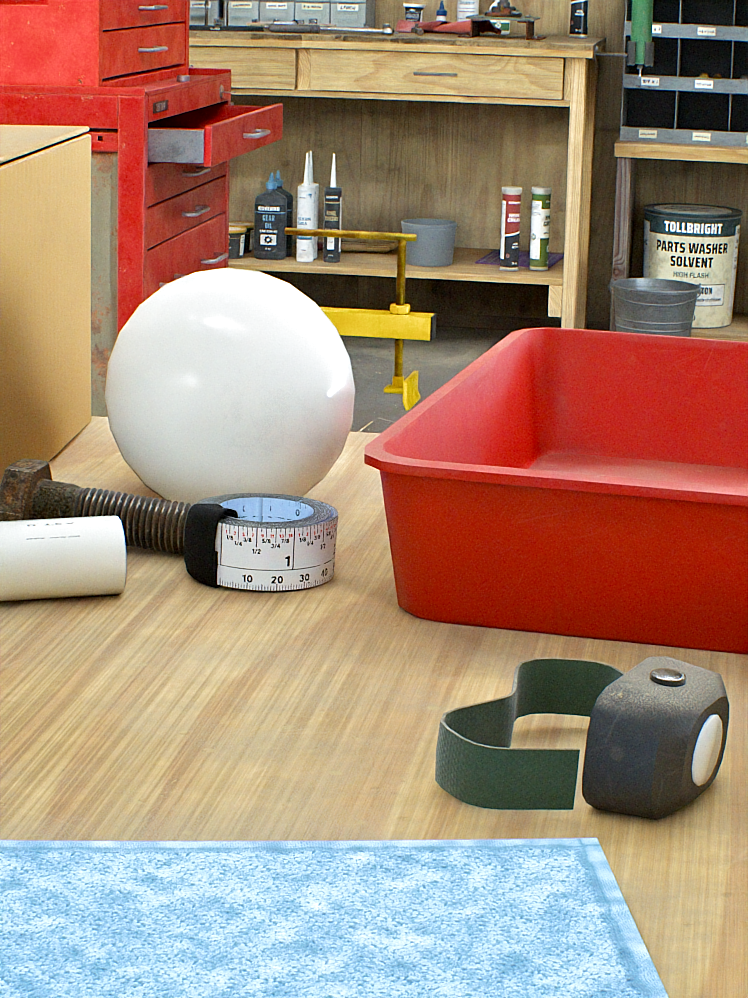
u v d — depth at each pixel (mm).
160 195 3989
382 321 4661
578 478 838
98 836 663
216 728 758
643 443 1160
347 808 691
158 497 1070
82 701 781
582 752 744
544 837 672
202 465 1006
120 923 595
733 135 6015
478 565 867
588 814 690
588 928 599
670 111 6317
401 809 691
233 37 5902
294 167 6554
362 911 607
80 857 637
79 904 606
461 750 685
